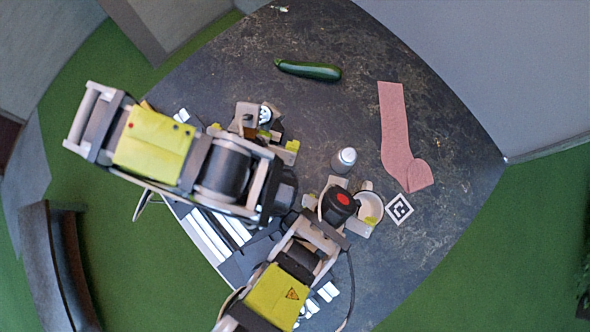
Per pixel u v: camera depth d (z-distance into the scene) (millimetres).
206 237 557
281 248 333
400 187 619
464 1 409
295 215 607
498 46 417
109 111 195
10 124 1314
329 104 660
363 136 643
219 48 696
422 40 632
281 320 244
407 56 693
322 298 568
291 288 288
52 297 822
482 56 485
